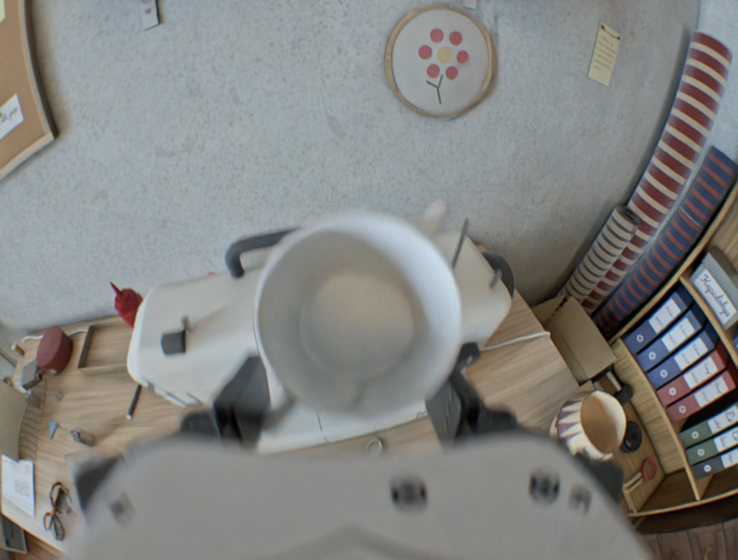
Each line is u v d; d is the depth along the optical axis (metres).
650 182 0.636
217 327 0.185
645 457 0.683
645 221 0.699
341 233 0.115
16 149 0.154
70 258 0.347
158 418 0.348
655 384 0.613
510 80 0.390
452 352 0.094
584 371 0.864
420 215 0.578
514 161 0.536
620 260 0.850
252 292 0.210
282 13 0.243
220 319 0.190
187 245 0.450
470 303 0.228
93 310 0.456
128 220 0.364
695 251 0.448
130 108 0.249
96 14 0.123
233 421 0.073
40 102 0.143
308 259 0.123
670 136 0.497
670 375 0.551
